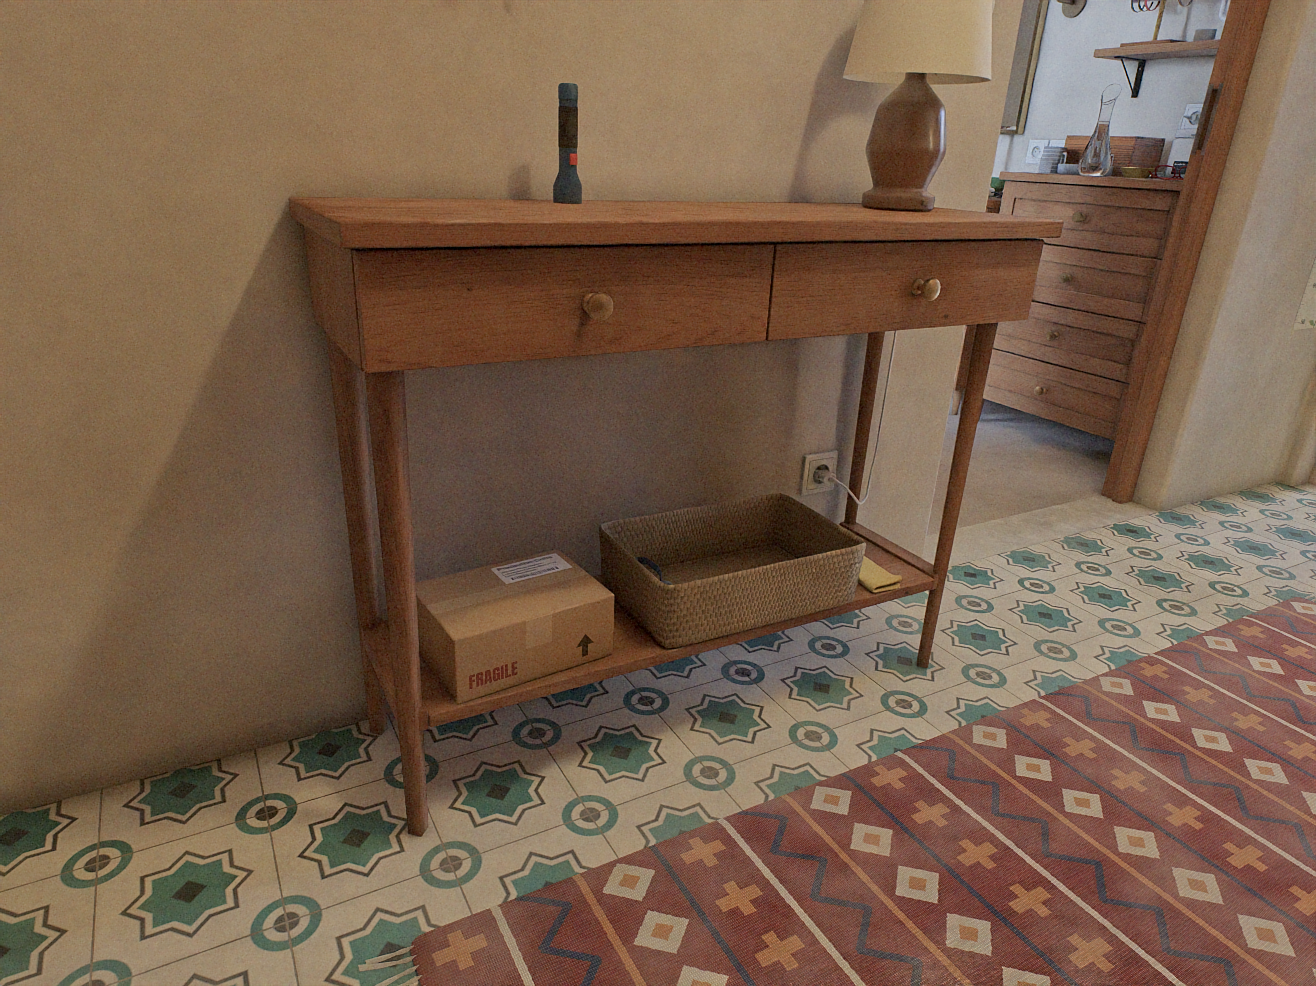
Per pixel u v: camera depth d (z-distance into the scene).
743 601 1.280
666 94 1.248
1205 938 1.042
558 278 0.923
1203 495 2.439
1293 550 2.146
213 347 1.078
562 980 0.955
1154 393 2.278
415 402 1.229
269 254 1.071
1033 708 1.469
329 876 1.081
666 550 1.473
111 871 1.075
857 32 1.254
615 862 1.119
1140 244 2.441
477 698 1.126
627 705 1.438
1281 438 2.545
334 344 1.106
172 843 1.121
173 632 1.178
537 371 1.304
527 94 1.154
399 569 0.993
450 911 1.040
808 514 1.490
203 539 1.154
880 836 1.178
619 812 1.206
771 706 1.452
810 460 1.633
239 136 1.012
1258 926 1.062
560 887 1.076
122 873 1.073
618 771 1.285
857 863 1.130
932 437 1.793
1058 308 2.697
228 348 1.086
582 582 1.227
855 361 1.612
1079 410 2.693
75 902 1.030
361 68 1.048
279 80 1.011
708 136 1.304
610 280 0.953
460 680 1.099
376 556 1.283
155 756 1.227
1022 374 2.856
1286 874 1.143
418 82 1.084
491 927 1.015
